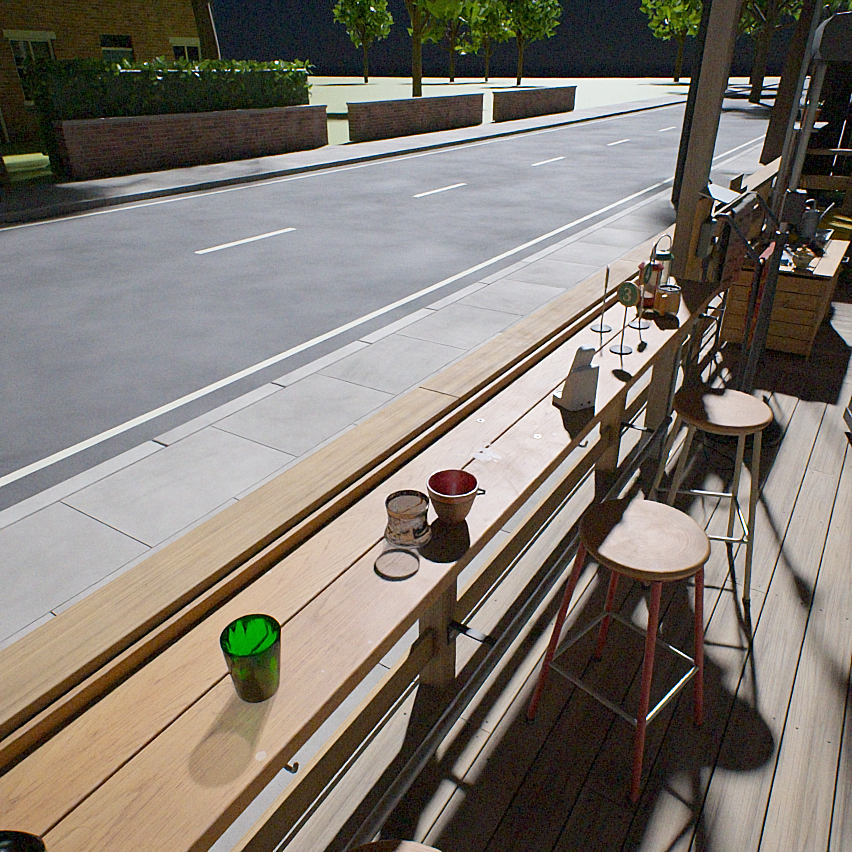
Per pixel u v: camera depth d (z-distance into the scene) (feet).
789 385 14.375
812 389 14.196
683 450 8.112
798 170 10.553
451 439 5.581
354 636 3.665
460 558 4.242
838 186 21.762
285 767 3.295
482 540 4.461
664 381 11.066
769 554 9.468
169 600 3.685
